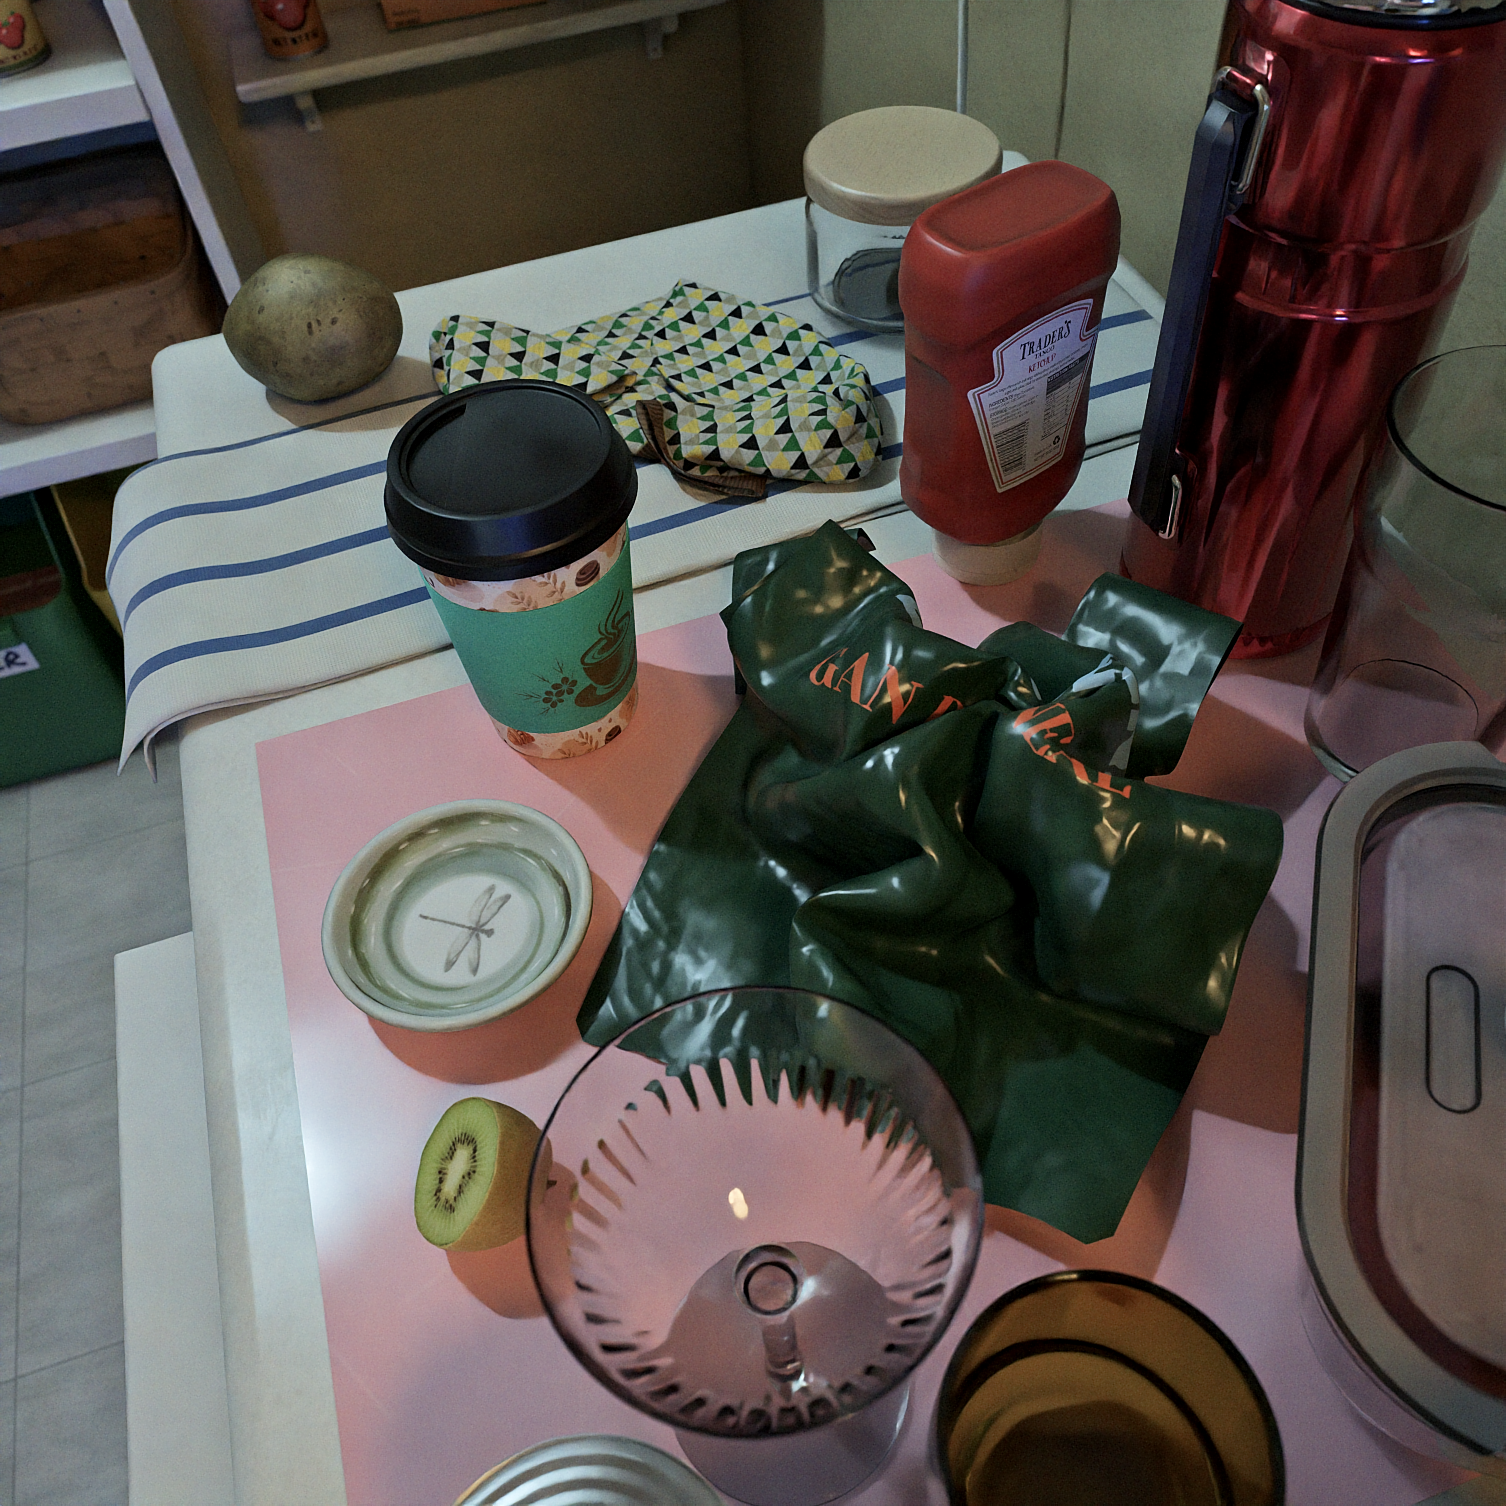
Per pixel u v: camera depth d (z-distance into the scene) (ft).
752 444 2.082
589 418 1.560
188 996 1.694
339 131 5.085
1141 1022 1.486
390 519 1.525
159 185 4.815
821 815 1.458
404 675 1.923
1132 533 1.843
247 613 2.003
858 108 4.311
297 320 2.172
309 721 1.878
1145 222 2.887
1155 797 1.311
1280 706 1.784
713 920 1.603
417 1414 1.297
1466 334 2.099
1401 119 1.262
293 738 1.857
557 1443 0.969
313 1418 1.302
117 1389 4.011
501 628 1.577
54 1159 4.487
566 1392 1.301
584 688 1.695
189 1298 1.455
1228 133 1.324
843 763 1.424
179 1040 1.655
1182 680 1.604
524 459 1.519
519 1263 1.382
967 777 1.438
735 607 1.634
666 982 1.560
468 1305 1.359
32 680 5.145
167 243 4.963
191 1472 1.345
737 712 1.735
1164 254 2.852
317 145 5.096
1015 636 1.590
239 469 2.234
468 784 1.786
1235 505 1.644
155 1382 1.402
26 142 3.696
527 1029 1.551
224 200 4.400
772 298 2.468
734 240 2.602
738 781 1.719
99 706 5.352
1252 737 1.754
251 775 1.822
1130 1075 1.452
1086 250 1.591
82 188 4.753
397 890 1.644
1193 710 1.577
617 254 2.597
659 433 2.094
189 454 2.258
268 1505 1.258
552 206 5.564
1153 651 1.645
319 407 2.343
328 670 1.921
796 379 2.278
